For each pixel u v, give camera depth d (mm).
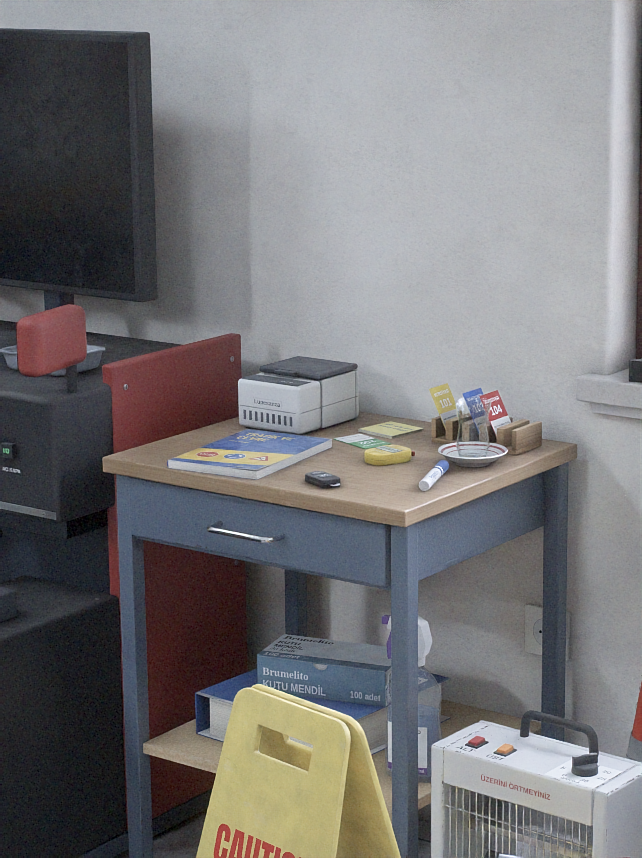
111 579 3596
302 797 2645
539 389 3519
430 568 3216
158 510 3368
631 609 3494
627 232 3435
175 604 3713
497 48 3444
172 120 3874
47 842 3521
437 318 3612
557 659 3510
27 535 4115
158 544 3655
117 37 3592
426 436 3513
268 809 2685
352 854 2749
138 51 3584
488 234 3521
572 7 3350
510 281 3513
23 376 3577
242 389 3563
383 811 2659
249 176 3793
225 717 3512
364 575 3147
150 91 3621
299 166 3724
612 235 3396
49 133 3725
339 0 3608
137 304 4009
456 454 3354
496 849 3072
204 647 3795
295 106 3704
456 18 3479
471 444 3376
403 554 3108
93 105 3652
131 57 3582
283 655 3520
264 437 3463
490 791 3054
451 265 3575
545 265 3467
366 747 2628
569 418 3495
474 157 3508
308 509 3172
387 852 2688
